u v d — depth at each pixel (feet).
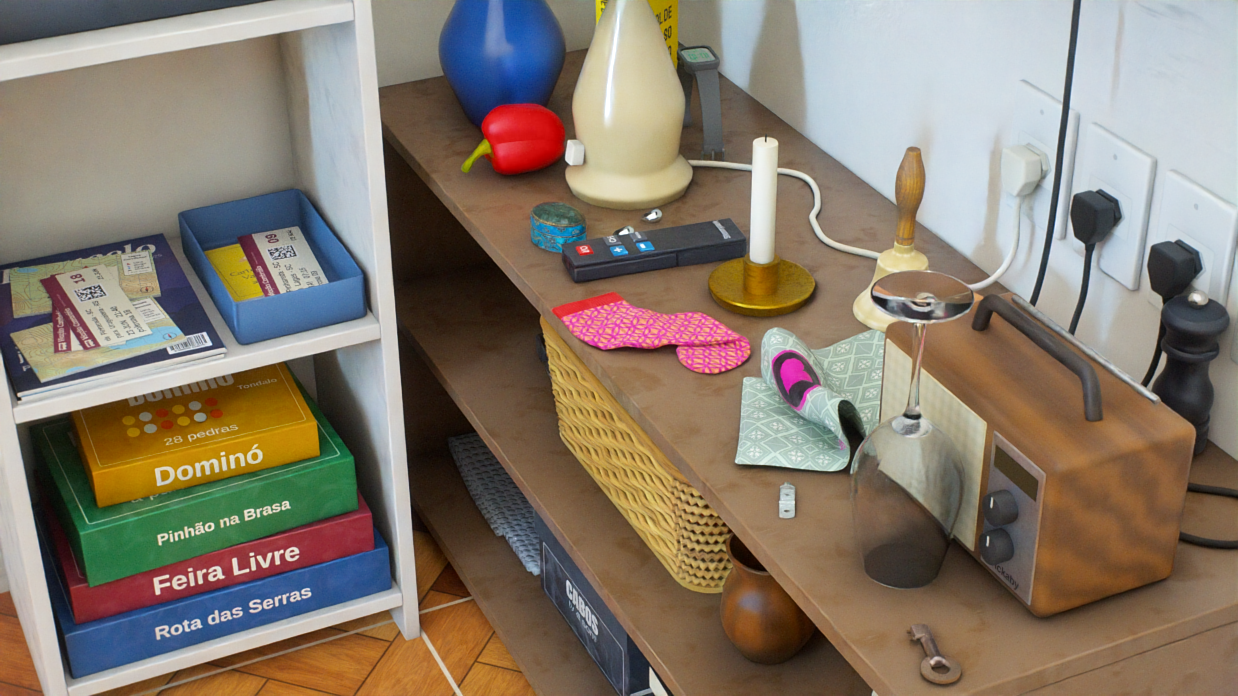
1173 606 4.609
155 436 6.888
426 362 7.219
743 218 6.344
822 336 5.696
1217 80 4.890
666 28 7.173
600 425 6.240
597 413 6.233
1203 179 5.021
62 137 6.933
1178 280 5.036
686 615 5.860
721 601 5.659
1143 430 4.445
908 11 6.113
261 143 7.264
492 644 7.400
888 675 4.413
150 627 6.944
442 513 7.735
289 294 6.581
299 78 6.972
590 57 6.306
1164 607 4.607
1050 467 4.347
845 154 6.675
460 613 7.563
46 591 6.652
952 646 4.496
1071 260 5.620
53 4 5.863
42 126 6.884
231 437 6.876
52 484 7.007
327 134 6.792
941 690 4.367
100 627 6.855
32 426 7.229
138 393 6.449
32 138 6.889
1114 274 5.401
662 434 5.271
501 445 6.658
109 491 6.758
